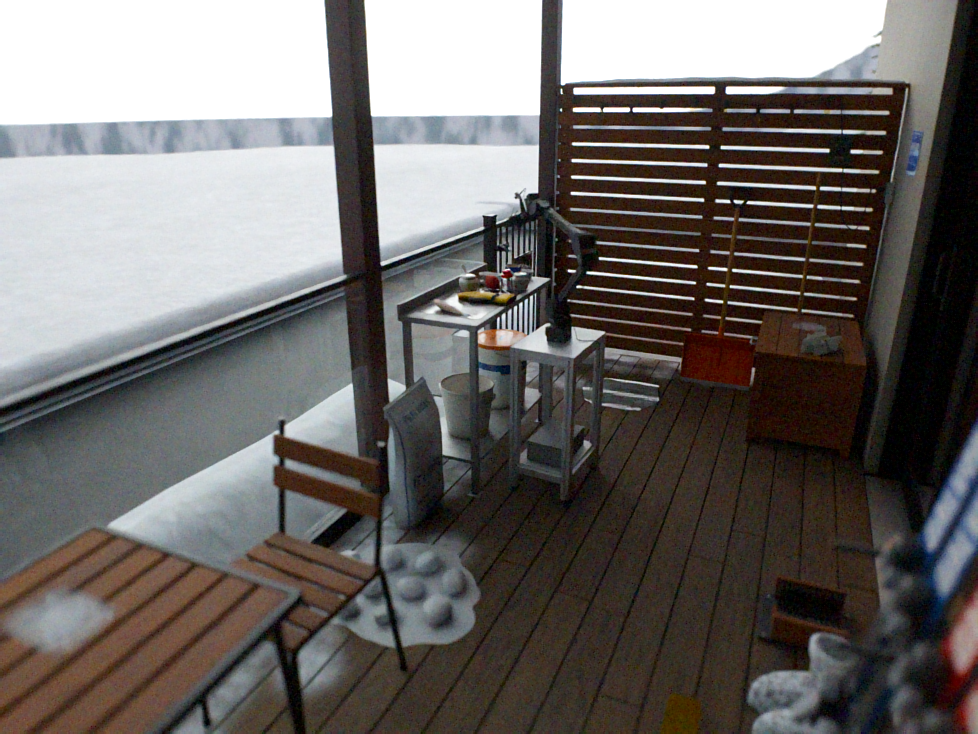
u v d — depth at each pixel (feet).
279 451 6.772
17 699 3.908
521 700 6.837
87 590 4.842
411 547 9.283
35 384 13.212
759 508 10.150
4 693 3.934
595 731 6.475
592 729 6.497
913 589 3.495
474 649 7.508
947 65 8.914
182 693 3.974
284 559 6.596
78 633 4.422
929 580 3.647
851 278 13.658
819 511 10.049
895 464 10.762
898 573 3.874
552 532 9.681
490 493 10.614
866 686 4.161
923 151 9.888
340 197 8.993
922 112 10.426
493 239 12.846
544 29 14.507
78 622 4.521
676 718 6.326
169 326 16.146
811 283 14.013
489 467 11.390
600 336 10.320
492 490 10.698
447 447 10.744
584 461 10.671
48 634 4.406
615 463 11.497
